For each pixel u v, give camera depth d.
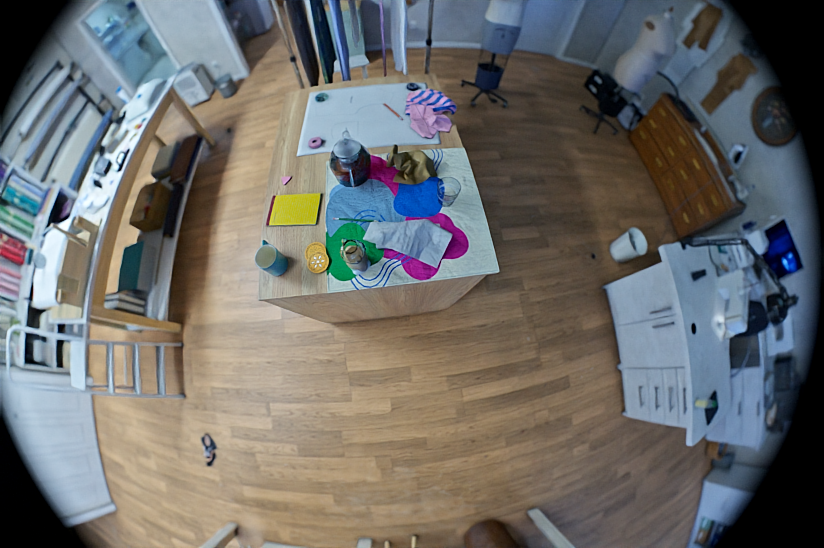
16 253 0.763
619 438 1.312
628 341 1.384
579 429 1.375
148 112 1.242
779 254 0.658
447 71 2.496
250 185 2.018
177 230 1.705
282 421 1.446
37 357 0.807
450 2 2.098
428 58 1.273
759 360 0.785
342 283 0.811
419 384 1.530
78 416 1.075
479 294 1.703
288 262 0.836
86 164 1.800
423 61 2.569
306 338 1.624
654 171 1.998
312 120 1.048
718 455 0.914
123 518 0.913
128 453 1.223
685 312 0.892
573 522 1.112
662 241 1.819
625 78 1.536
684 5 0.794
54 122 1.087
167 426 1.367
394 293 0.946
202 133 1.988
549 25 2.312
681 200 1.692
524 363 1.551
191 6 1.444
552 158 2.082
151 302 1.512
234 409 1.457
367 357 1.587
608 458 1.269
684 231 1.714
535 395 1.479
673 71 1.459
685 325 0.870
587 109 2.252
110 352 0.997
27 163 0.830
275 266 0.753
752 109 0.667
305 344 1.612
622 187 2.003
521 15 1.356
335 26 0.860
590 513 1.119
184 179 1.816
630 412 1.273
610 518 1.065
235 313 1.674
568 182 1.998
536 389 1.491
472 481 1.309
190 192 2.034
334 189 0.921
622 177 2.045
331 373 1.554
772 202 0.740
